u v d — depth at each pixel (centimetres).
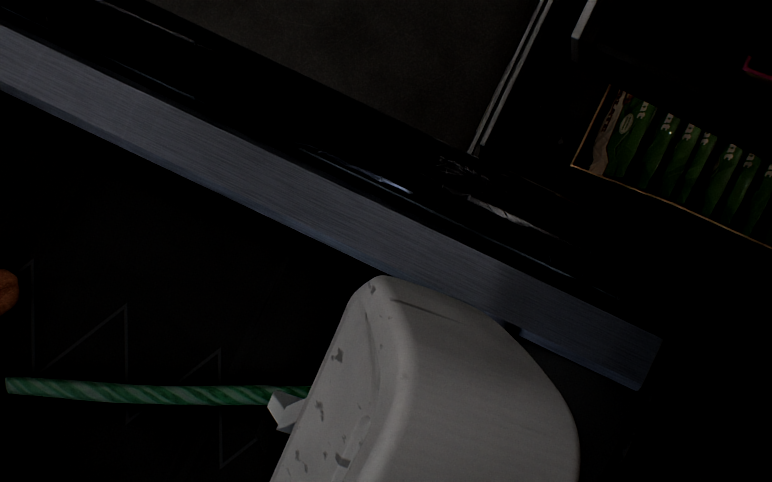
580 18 59.1
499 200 53.1
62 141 55.6
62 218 55.5
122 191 55.5
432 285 53.5
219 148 53.7
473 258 53.6
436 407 31.6
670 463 55.2
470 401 32.1
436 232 53.6
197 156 53.7
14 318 55.3
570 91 109.3
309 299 55.4
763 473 54.5
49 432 55.2
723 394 55.3
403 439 31.1
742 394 54.6
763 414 54.5
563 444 32.9
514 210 53.1
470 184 53.2
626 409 54.2
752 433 54.5
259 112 53.2
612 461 53.9
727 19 45.8
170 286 55.4
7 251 55.4
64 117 53.9
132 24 53.3
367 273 55.7
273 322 55.4
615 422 54.2
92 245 55.4
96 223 55.5
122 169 55.6
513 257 53.7
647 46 61.6
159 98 53.8
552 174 105.3
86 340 55.3
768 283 106.0
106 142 56.0
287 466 37.3
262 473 55.2
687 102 60.0
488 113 130.5
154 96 53.8
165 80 53.5
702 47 61.3
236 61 53.5
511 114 107.7
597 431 54.2
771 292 110.5
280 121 53.2
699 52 61.3
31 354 55.3
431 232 53.6
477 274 53.6
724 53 61.2
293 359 55.3
